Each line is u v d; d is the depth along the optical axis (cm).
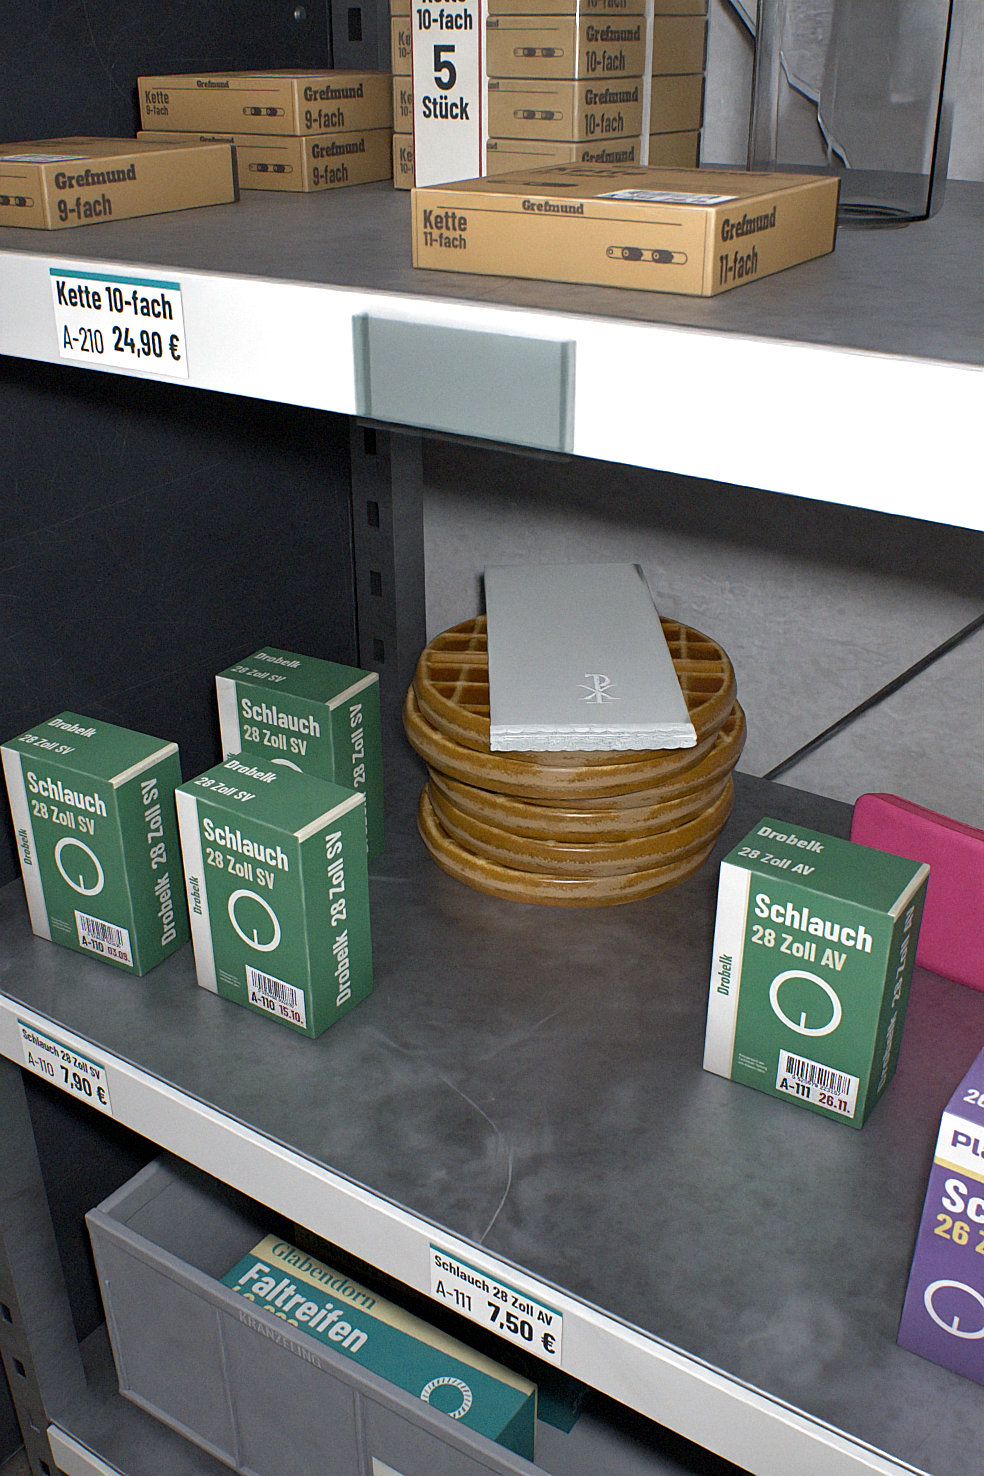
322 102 62.6
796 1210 57.1
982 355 32.8
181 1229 89.3
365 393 41.8
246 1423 81.9
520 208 41.1
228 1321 78.2
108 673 88.5
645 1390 52.1
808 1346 51.1
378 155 67.0
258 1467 83.3
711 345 35.0
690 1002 69.3
